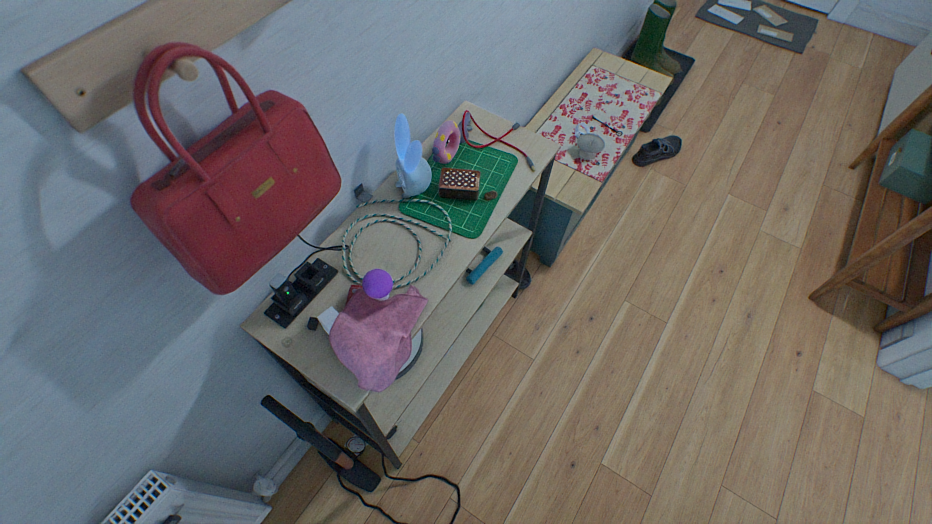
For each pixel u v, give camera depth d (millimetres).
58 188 561
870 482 1658
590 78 2058
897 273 1859
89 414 772
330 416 1622
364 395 891
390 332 935
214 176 614
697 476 1654
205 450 1127
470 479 1630
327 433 1697
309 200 766
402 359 945
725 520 1585
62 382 698
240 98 716
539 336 1914
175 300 807
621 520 1577
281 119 668
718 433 1732
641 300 2012
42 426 707
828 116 2653
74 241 609
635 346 1902
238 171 635
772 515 1596
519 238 1553
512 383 1810
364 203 1122
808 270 2113
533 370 1839
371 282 894
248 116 663
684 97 2706
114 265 675
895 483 1659
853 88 2787
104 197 614
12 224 538
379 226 1096
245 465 1347
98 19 511
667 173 2396
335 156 987
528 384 1809
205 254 654
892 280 1842
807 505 1615
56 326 646
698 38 3008
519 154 1227
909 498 1635
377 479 1608
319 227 1068
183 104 642
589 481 1637
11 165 509
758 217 2263
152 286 751
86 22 503
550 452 1683
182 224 604
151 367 838
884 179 2073
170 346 852
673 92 2711
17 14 453
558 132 1878
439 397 1635
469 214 1117
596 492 1619
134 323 757
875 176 2127
